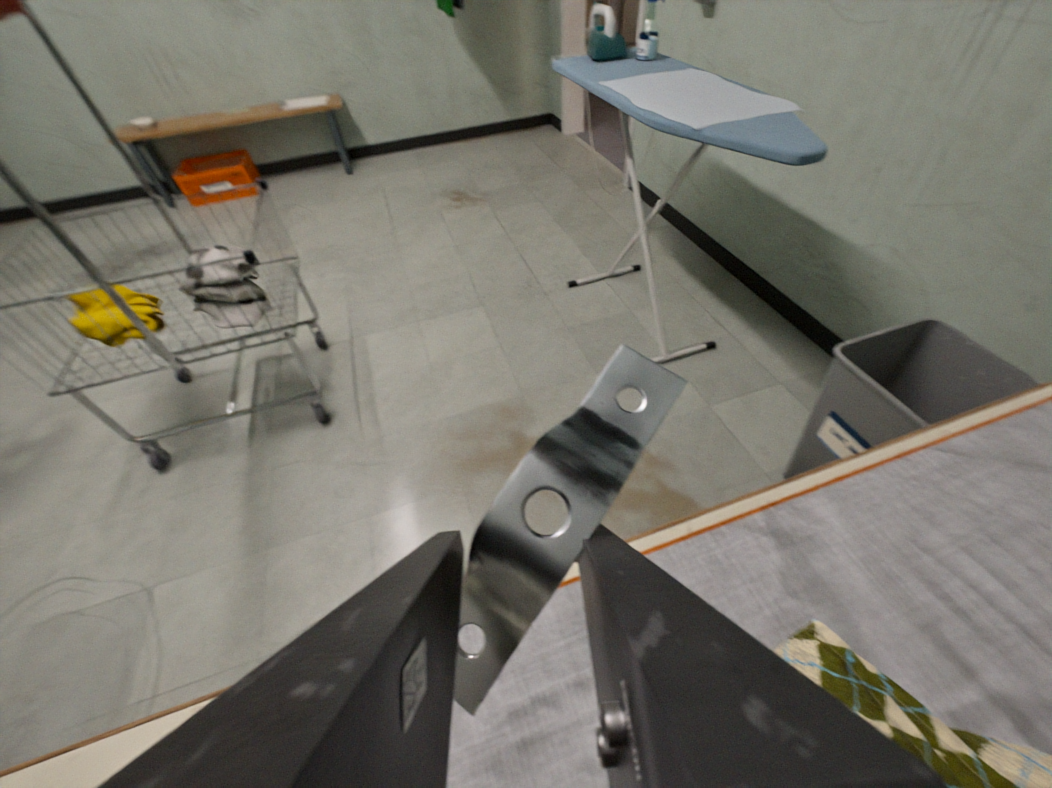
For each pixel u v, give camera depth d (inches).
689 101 48.90
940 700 11.70
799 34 60.53
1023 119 42.17
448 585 4.23
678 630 2.40
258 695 2.05
